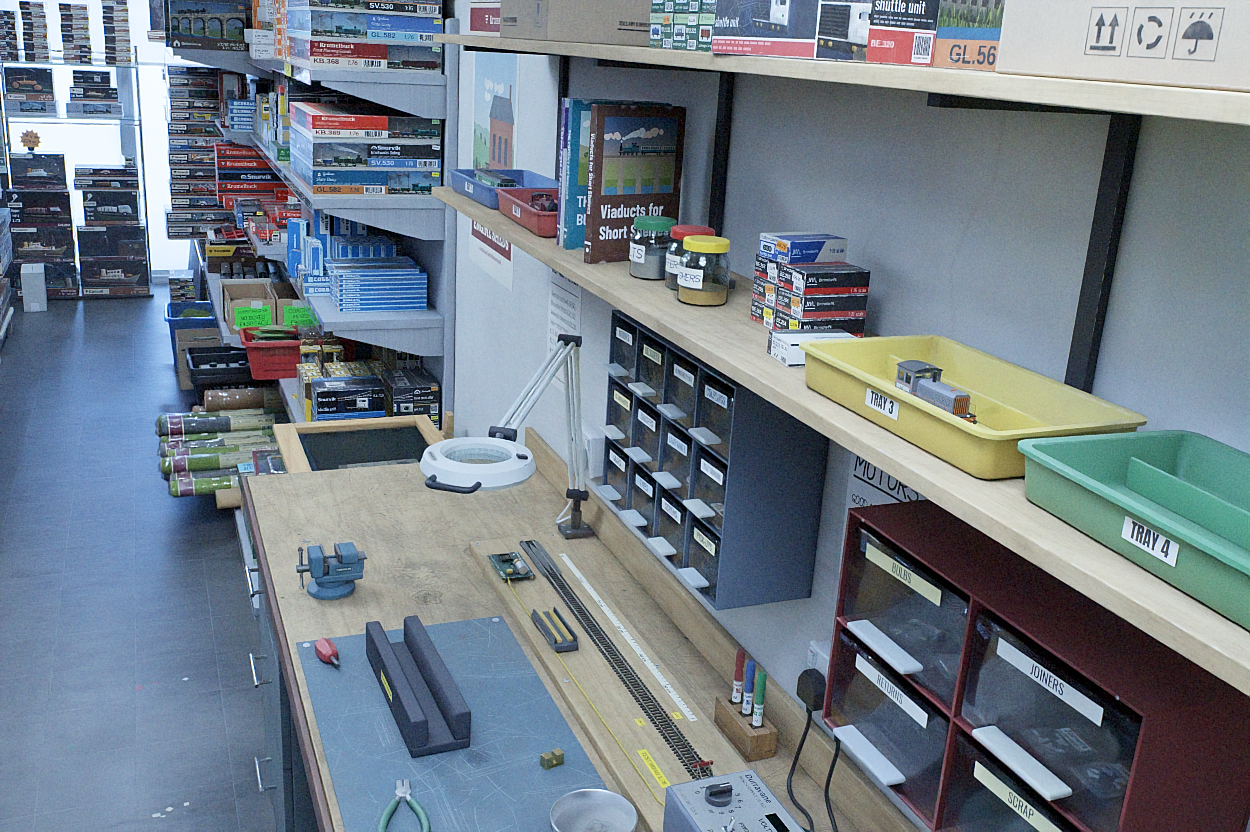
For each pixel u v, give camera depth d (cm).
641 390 171.6
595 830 147.9
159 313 740.8
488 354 312.1
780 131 162.6
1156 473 91.2
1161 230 102.4
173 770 293.7
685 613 198.5
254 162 503.6
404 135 325.6
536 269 268.9
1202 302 98.8
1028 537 84.5
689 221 191.6
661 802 151.5
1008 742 102.3
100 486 466.3
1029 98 81.5
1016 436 93.1
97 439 517.1
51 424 532.2
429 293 360.6
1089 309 109.1
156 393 584.6
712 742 166.1
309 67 313.5
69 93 774.3
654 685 180.0
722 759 162.3
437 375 357.4
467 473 168.6
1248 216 94.1
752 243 172.1
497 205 224.6
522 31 192.5
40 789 283.2
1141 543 79.3
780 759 166.1
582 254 184.2
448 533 234.2
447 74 322.6
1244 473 90.7
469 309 327.9
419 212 331.7
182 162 582.5
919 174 134.0
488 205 225.7
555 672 182.0
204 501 458.0
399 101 320.3
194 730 310.7
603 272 171.0
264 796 286.0
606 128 171.5
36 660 339.2
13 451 497.2
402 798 151.6
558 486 258.1
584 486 233.7
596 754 164.7
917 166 134.3
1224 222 96.3
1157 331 103.5
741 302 156.5
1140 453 94.8
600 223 175.7
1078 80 77.4
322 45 311.5
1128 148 103.8
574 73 237.6
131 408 560.2
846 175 148.0
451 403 350.9
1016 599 105.9
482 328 316.2
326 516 238.8
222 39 480.9
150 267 809.4
